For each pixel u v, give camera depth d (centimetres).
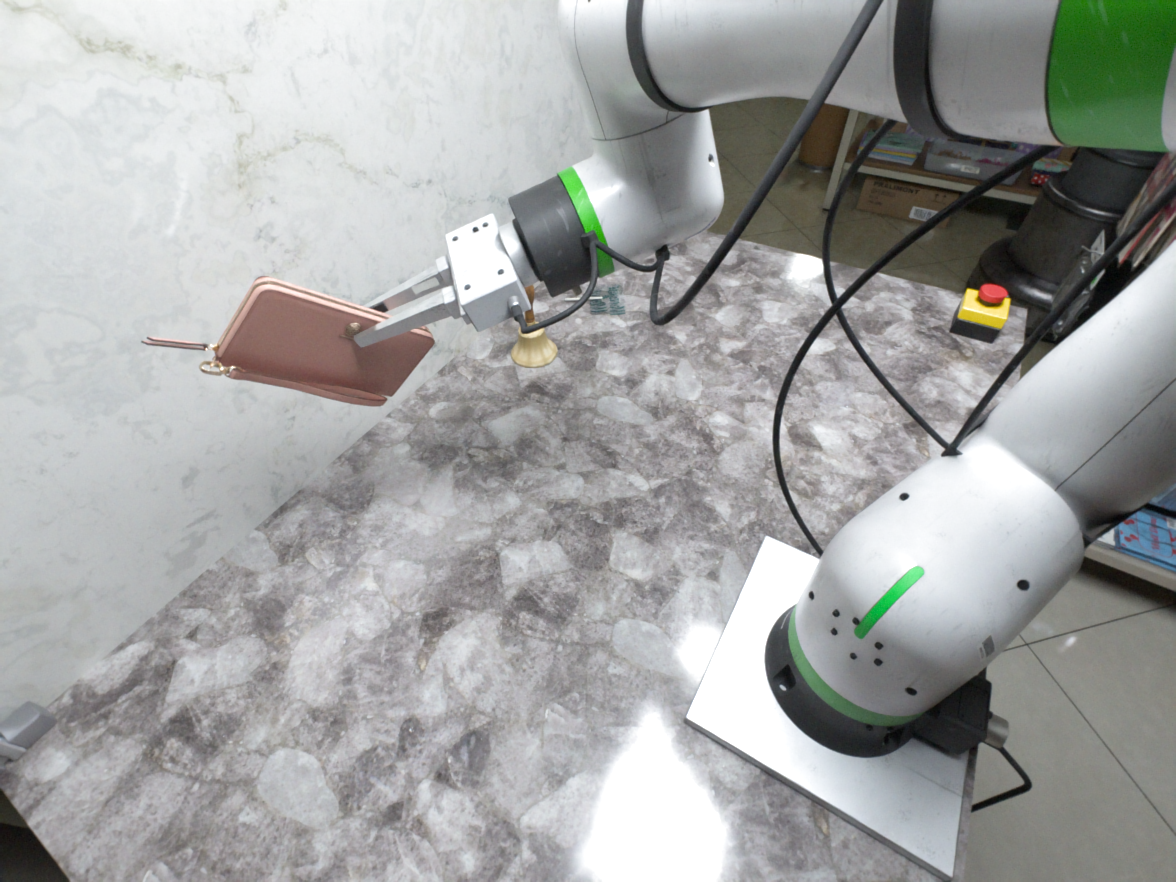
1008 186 237.7
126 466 57.5
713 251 120.0
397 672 60.7
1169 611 135.0
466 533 72.7
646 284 111.9
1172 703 121.0
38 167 43.9
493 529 73.0
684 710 57.2
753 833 50.0
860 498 74.6
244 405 66.5
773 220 276.9
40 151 43.7
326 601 66.7
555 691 58.8
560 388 91.4
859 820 49.2
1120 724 118.5
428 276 54.4
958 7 20.9
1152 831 105.8
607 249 48.1
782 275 112.7
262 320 47.0
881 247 256.0
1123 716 119.5
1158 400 36.5
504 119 87.2
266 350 49.5
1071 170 187.4
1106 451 39.8
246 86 54.5
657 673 59.8
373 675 60.5
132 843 50.8
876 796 50.4
